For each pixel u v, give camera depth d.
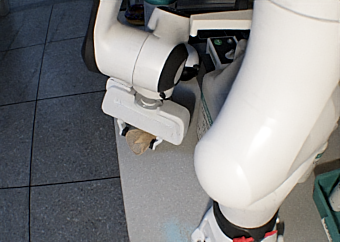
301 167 0.453
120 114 0.754
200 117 0.761
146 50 0.543
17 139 1.925
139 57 0.543
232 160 0.340
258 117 0.331
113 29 0.550
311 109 0.314
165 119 0.724
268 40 0.295
